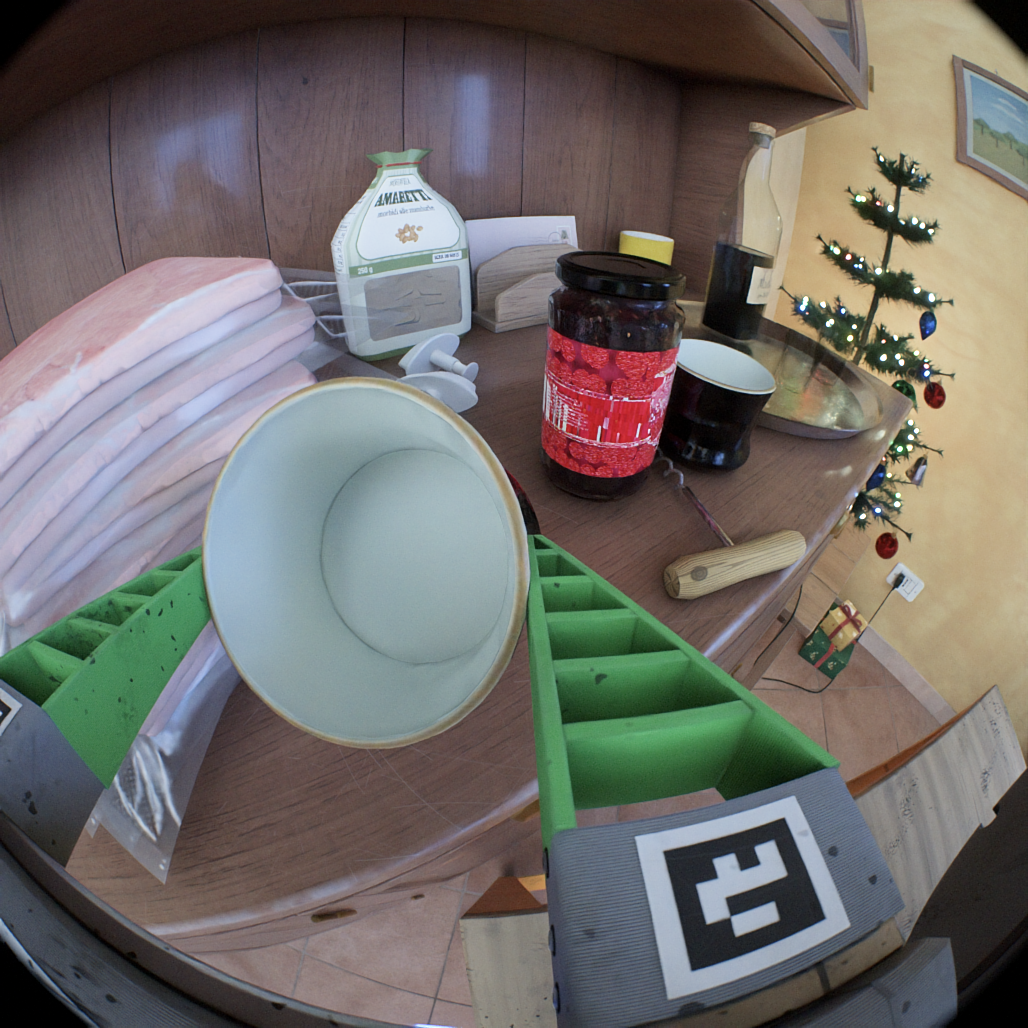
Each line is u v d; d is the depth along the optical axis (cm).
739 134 43.2
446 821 13.0
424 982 48.6
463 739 15.6
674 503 26.0
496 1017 8.0
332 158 32.4
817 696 99.6
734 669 92.5
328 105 27.9
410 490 14.6
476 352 41.5
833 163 65.2
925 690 88.3
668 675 5.9
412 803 13.5
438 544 14.4
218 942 19.4
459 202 43.5
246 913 8.6
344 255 32.5
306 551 12.3
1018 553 56.1
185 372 11.8
